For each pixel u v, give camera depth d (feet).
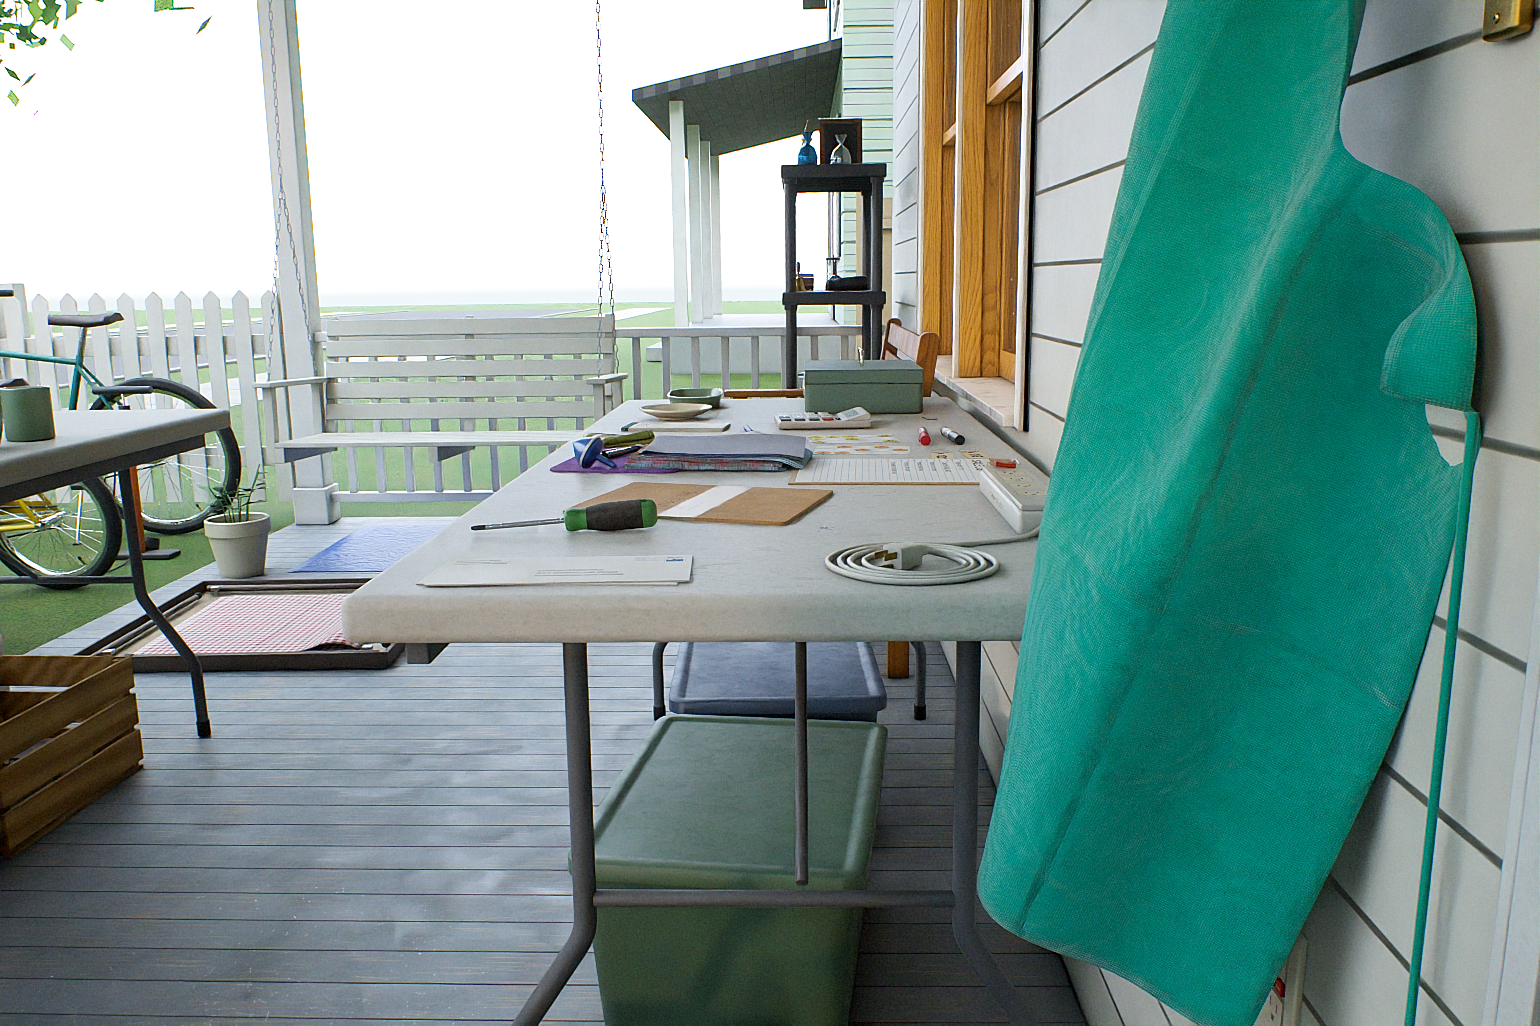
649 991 5.159
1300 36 2.643
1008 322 9.615
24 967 6.052
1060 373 5.998
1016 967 5.983
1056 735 2.931
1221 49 2.698
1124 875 2.967
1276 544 2.706
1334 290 2.526
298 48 16.377
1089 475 2.998
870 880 6.877
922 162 12.395
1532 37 2.090
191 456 17.996
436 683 10.363
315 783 8.300
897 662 10.326
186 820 7.735
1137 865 2.956
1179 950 2.944
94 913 6.580
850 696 6.948
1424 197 2.324
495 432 15.814
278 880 6.942
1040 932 3.042
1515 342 2.157
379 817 7.760
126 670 8.386
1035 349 6.633
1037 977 5.894
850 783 5.772
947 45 12.000
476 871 7.033
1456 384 2.218
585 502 4.951
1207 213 2.777
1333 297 2.534
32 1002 5.751
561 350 16.061
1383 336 2.548
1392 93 2.598
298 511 17.254
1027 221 6.621
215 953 6.179
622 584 3.647
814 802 5.567
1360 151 2.753
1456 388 2.219
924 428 6.978
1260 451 2.637
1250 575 2.724
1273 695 2.780
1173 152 2.779
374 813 7.819
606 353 16.051
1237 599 2.741
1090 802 2.913
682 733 6.438
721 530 4.438
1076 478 3.029
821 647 7.914
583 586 3.646
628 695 10.011
